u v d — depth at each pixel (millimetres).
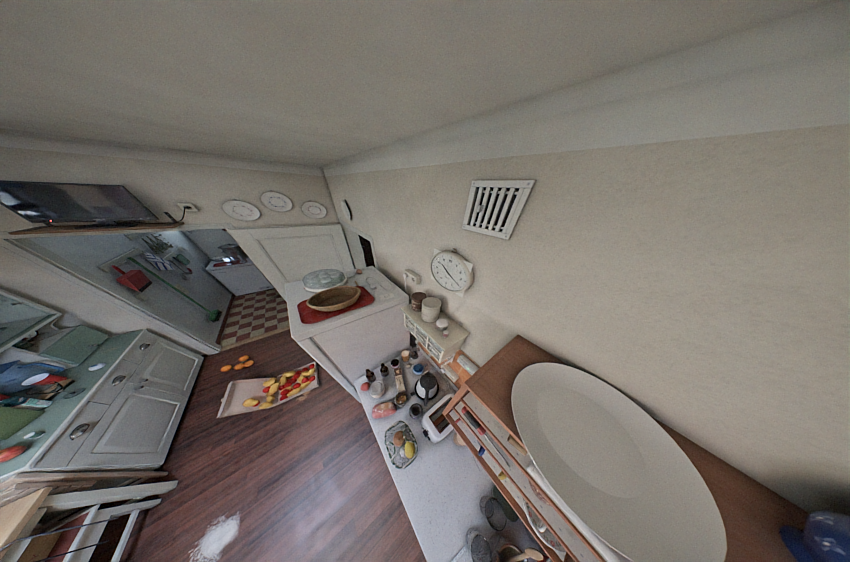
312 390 1768
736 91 188
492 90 283
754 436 276
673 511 251
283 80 293
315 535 1038
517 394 381
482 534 704
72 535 810
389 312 1019
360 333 974
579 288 382
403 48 211
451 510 753
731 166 206
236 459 1301
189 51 239
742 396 269
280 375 1845
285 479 1227
